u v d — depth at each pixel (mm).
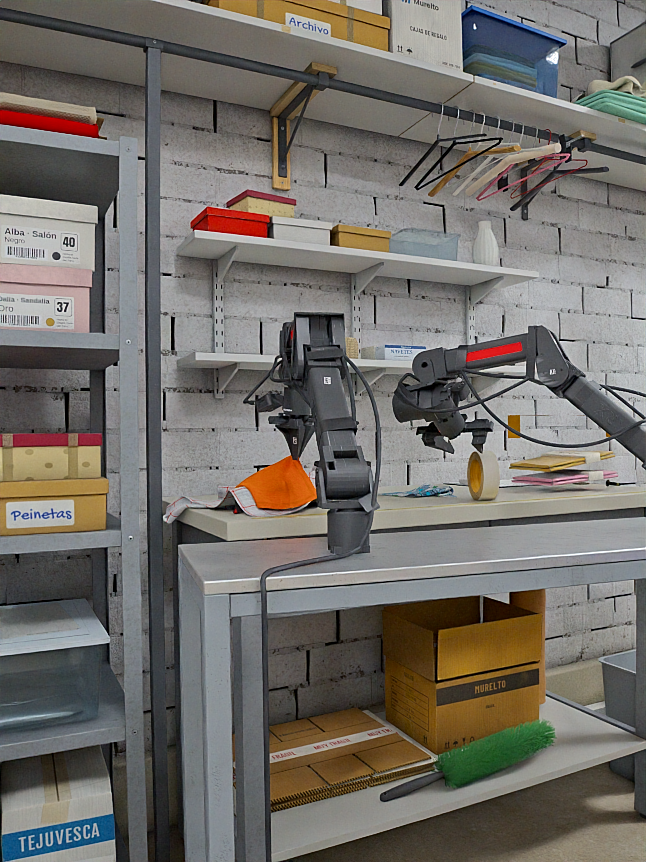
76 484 1317
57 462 1342
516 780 1603
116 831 1613
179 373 1881
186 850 1059
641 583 1816
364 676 2117
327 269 2045
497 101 1947
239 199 1814
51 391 1737
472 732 1786
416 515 1431
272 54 1693
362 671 2115
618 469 2599
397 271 2079
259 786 1312
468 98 1930
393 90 1883
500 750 1624
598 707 2425
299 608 839
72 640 1321
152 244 1555
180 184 1884
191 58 1703
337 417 1090
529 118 2054
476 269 2067
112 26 1555
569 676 2421
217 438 1924
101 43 1624
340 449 1036
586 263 2539
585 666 2459
